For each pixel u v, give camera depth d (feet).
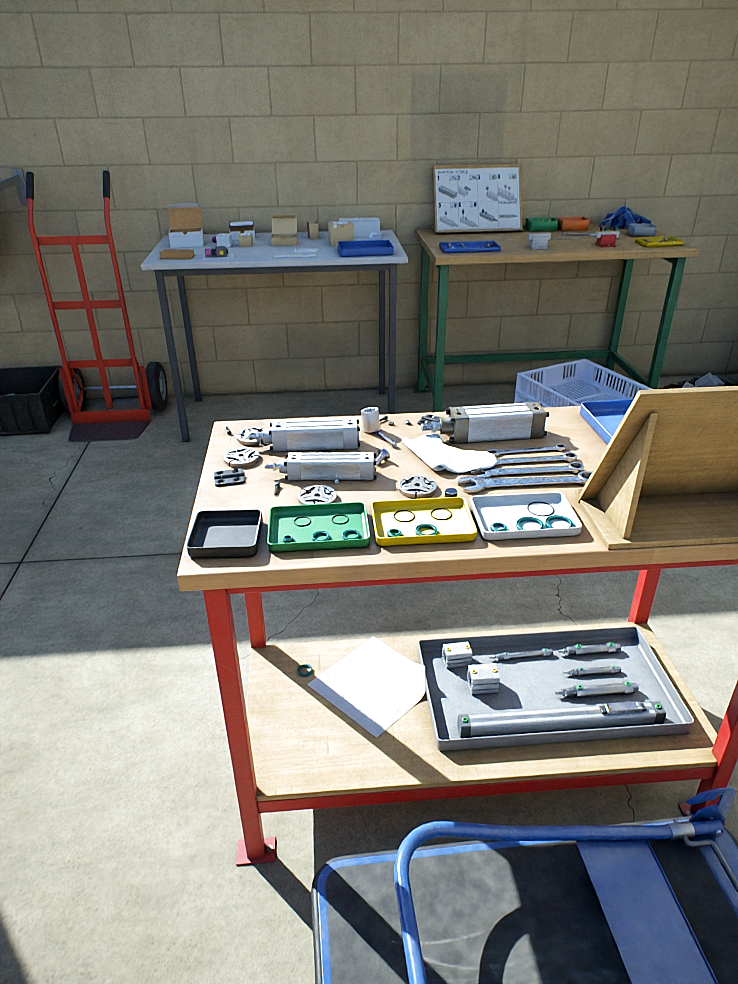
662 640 7.489
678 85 11.187
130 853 5.515
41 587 8.345
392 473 4.782
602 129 11.422
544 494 4.427
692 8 10.669
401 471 4.804
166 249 10.301
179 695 6.889
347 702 5.864
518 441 5.172
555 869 4.738
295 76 10.690
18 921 5.092
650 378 11.633
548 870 4.733
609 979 4.175
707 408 3.659
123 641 7.545
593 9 10.568
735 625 7.681
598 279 12.693
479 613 7.878
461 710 5.769
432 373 13.369
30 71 10.393
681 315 13.180
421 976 3.700
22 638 7.602
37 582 8.427
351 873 4.725
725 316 13.264
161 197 11.403
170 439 11.640
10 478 10.573
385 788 5.194
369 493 4.560
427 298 12.348
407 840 4.364
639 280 12.766
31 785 6.046
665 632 7.593
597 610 7.906
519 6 10.470
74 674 7.143
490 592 8.190
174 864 5.435
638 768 5.315
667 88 11.196
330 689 5.988
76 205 11.364
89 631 7.685
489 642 6.394
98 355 11.640
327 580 3.939
